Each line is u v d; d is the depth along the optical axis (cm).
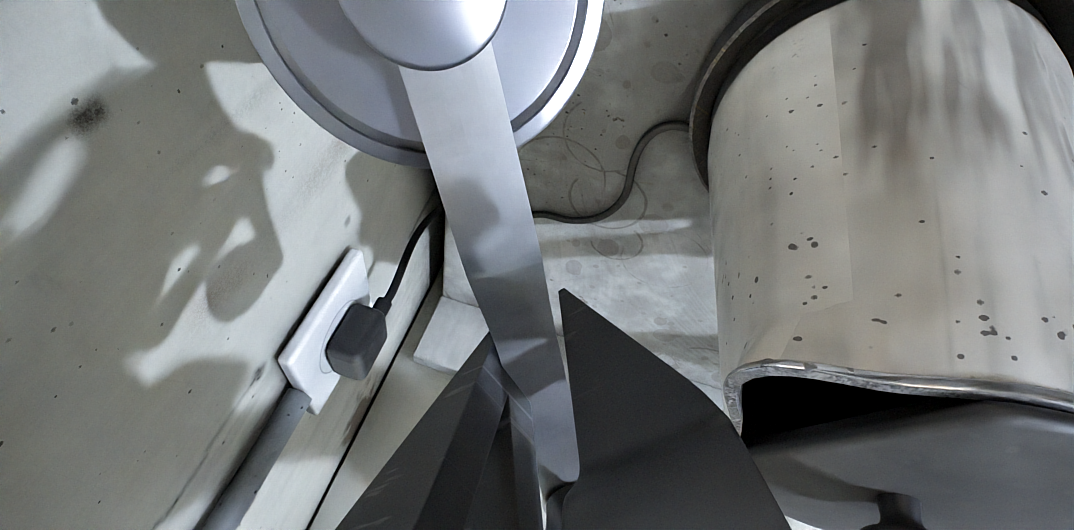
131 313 17.0
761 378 24.7
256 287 23.9
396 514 7.5
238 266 22.0
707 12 27.0
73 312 14.9
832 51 20.8
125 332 17.0
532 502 10.0
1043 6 21.8
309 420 36.1
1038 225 14.5
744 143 22.4
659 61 29.8
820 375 13.4
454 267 52.1
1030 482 12.9
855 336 14.1
